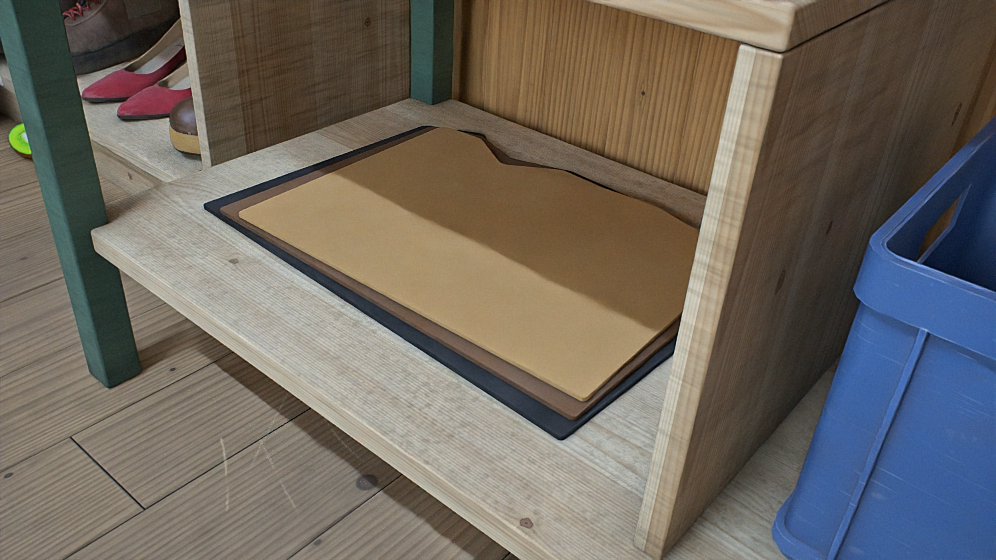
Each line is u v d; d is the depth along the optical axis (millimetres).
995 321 383
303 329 697
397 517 776
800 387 634
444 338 681
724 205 393
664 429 474
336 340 688
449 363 663
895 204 635
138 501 777
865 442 458
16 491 778
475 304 714
